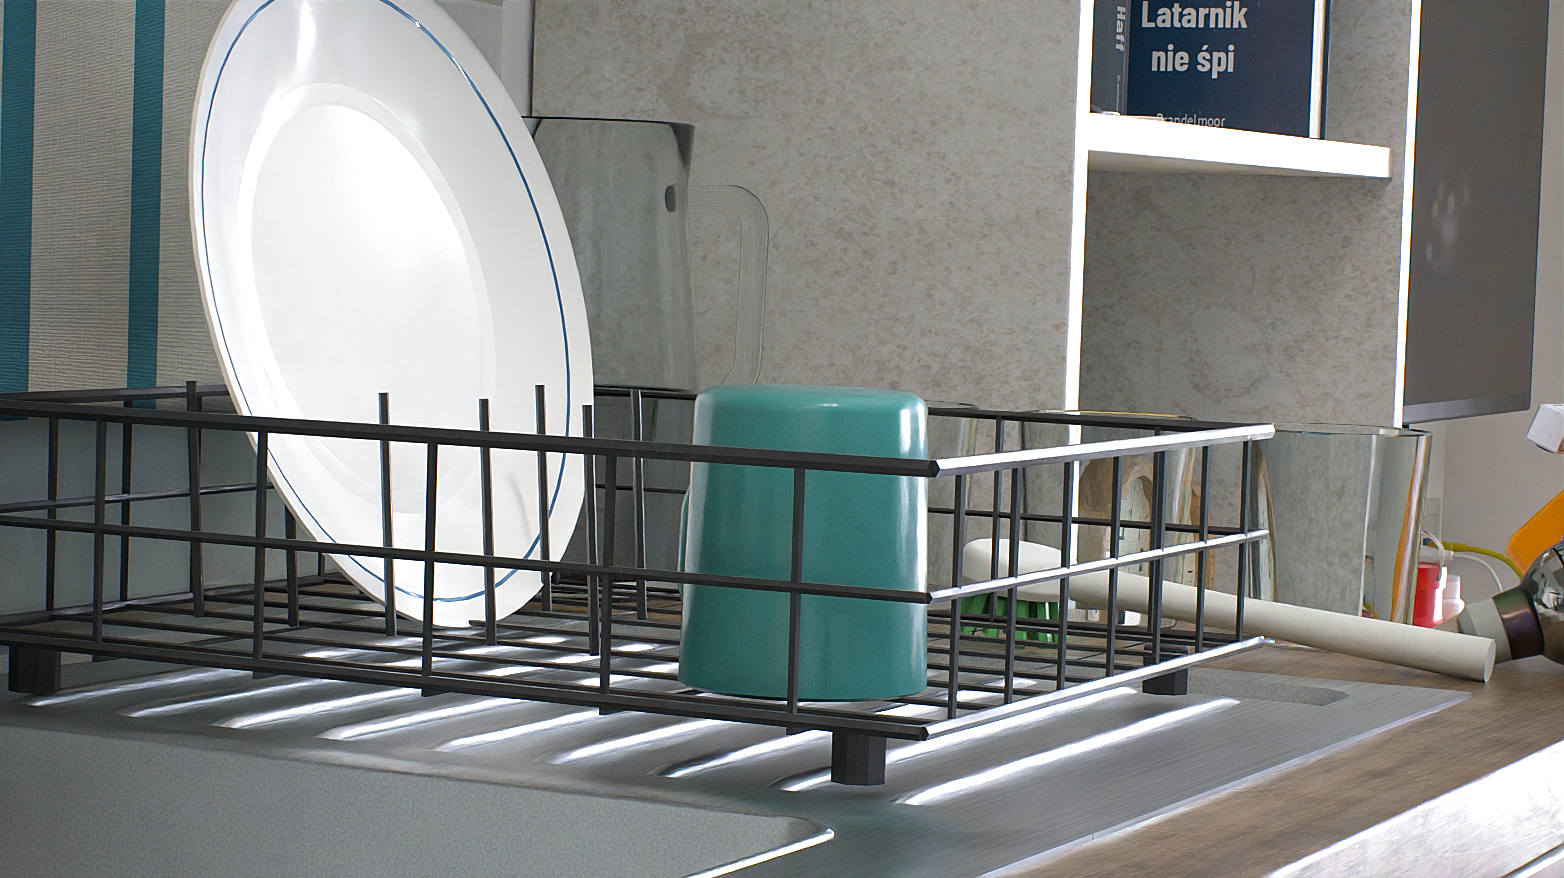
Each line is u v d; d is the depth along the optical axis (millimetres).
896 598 1070
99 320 1376
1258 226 2171
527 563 1128
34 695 1237
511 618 1517
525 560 1129
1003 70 1673
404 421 1338
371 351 1328
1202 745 1234
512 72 1779
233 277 1253
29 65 1330
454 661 1397
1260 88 2073
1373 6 2133
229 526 1573
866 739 1093
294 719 1223
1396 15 2127
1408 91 2127
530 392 1412
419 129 1388
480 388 1391
